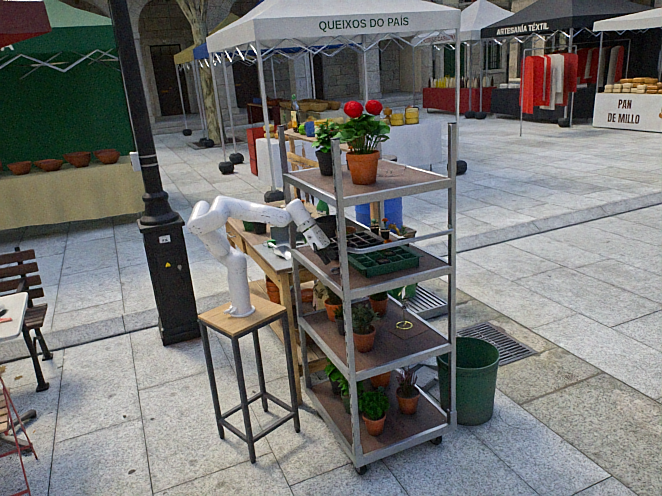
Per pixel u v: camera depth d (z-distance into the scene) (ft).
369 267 7.159
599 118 36.926
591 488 7.501
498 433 8.727
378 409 7.846
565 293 13.465
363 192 6.617
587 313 12.379
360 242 8.238
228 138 47.307
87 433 9.553
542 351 11.003
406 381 8.304
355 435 7.468
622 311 12.341
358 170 6.947
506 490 7.584
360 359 7.549
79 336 12.889
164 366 11.555
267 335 12.546
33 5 7.717
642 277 14.029
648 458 7.963
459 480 7.829
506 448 8.384
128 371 11.467
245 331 7.857
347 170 8.051
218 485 8.095
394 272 7.295
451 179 6.911
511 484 7.682
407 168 7.847
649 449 8.133
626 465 7.858
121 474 8.483
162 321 12.284
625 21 33.395
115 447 9.120
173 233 11.825
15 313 8.972
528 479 7.747
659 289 13.283
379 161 8.565
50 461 8.904
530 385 9.906
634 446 8.216
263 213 7.110
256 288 13.126
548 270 14.940
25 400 10.704
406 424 8.277
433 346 7.736
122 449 9.056
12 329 8.382
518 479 7.761
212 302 14.110
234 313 8.224
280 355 11.627
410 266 7.391
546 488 7.563
